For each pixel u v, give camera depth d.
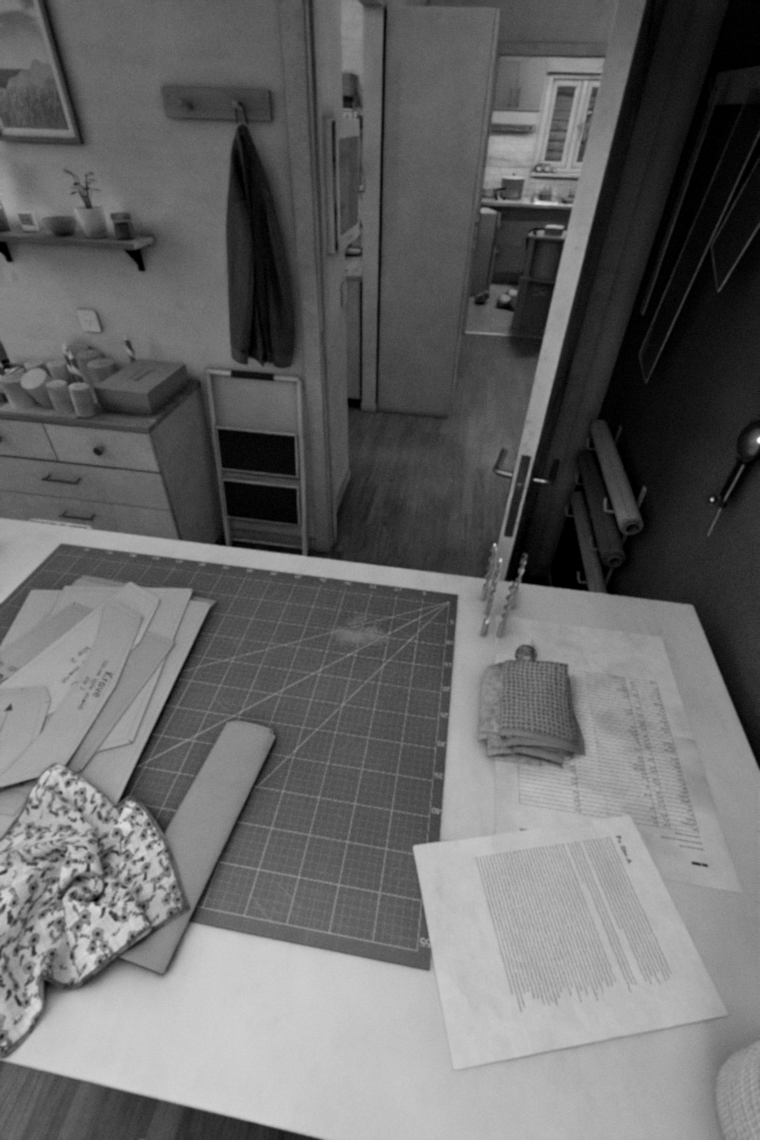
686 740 0.796
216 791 0.695
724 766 0.766
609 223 1.644
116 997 0.552
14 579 1.025
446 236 3.194
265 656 0.894
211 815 0.672
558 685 0.800
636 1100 0.504
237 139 1.619
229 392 2.238
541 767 0.757
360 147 3.101
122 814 0.649
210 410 2.256
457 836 0.683
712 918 0.620
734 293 1.114
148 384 1.952
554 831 0.690
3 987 0.535
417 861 0.656
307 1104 0.497
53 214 1.898
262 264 1.824
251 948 0.587
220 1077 0.509
